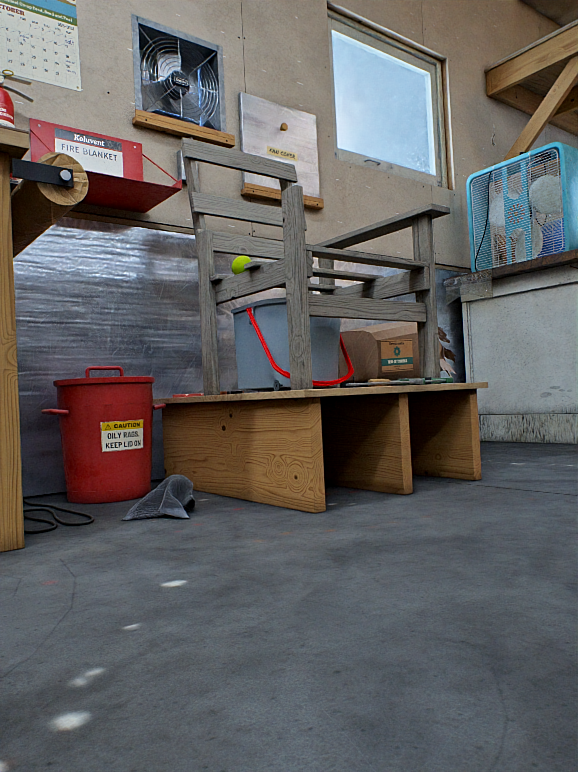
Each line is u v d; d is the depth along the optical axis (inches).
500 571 36.67
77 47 83.99
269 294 100.82
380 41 125.85
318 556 42.11
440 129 135.99
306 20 110.27
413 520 52.24
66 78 82.85
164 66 96.52
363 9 119.62
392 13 124.87
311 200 107.02
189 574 39.27
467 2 141.26
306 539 47.25
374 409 68.21
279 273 66.55
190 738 20.17
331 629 28.92
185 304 91.14
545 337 115.40
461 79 138.42
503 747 18.81
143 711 22.09
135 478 71.27
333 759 18.62
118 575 39.85
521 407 119.76
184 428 77.66
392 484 66.34
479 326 126.91
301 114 107.27
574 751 18.43
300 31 109.26
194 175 83.43
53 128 81.39
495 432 122.63
